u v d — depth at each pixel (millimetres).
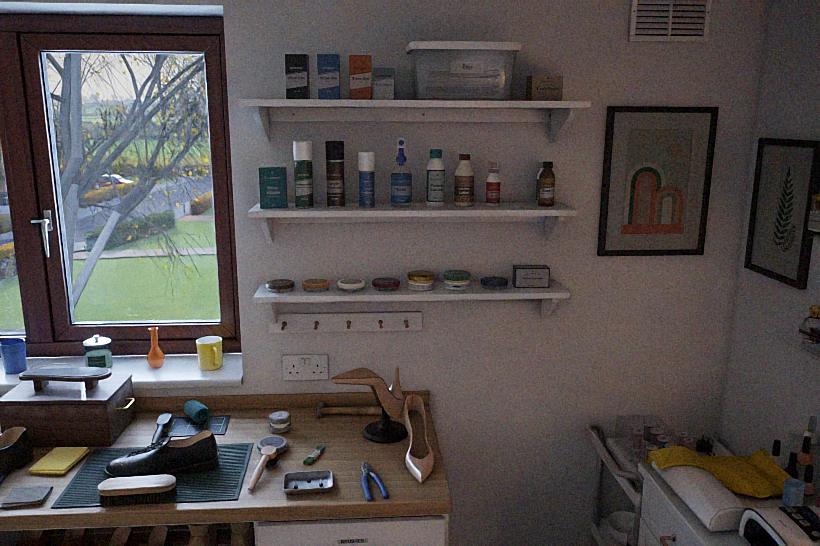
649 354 2281
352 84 1862
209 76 2199
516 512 2380
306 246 2117
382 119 2025
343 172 1970
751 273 2155
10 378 2170
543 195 2018
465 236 2146
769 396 2068
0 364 2290
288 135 2038
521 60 2037
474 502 2359
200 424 2088
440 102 1813
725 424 2321
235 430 2058
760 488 1726
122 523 1641
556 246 2174
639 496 1956
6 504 1649
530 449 2329
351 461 1877
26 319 2327
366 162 1945
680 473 1729
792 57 1939
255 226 2091
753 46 2077
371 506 1678
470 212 1947
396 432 2011
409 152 2074
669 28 2033
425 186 2101
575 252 2183
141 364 2296
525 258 2176
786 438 1987
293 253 2119
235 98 2003
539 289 2077
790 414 1967
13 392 1968
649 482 1822
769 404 2068
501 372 2258
